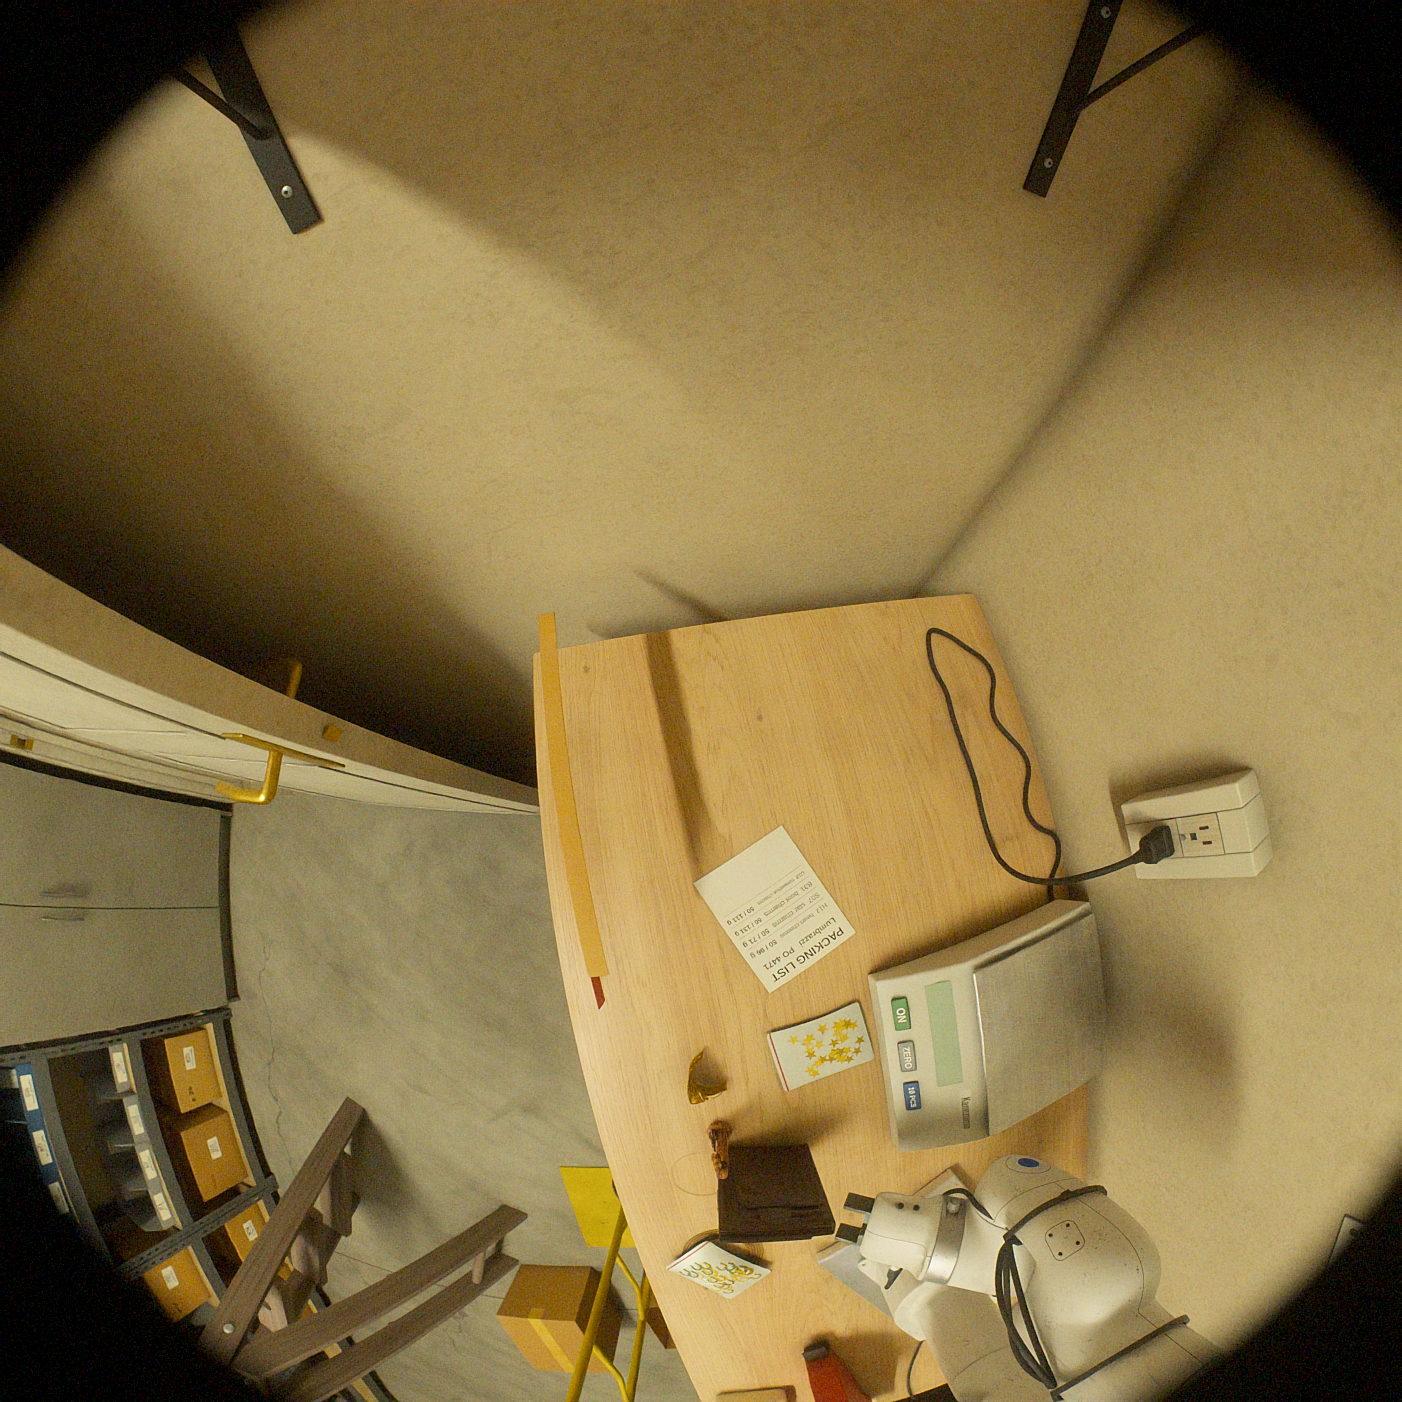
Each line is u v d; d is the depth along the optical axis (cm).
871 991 34.6
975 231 15.3
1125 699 30.1
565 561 44.6
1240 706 18.3
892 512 45.5
